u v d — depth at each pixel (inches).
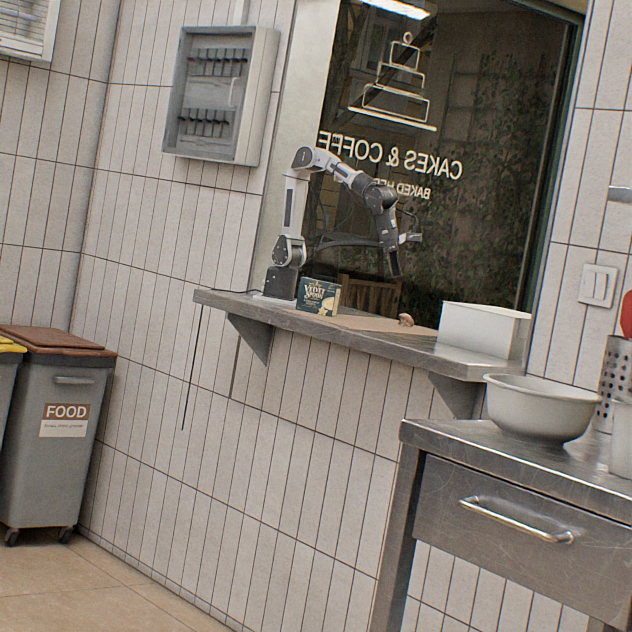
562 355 104.07
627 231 100.12
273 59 137.54
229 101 135.97
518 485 72.58
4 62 155.93
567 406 76.37
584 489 68.42
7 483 150.81
